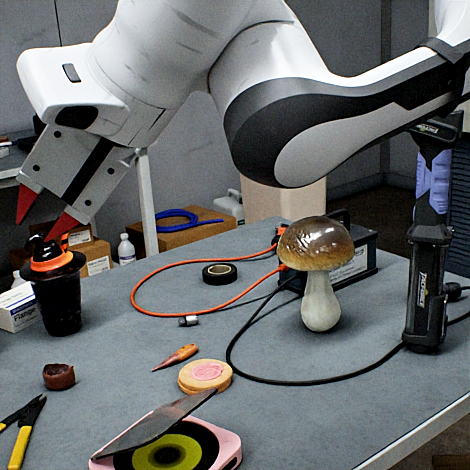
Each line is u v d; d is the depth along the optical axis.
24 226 3.029
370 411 0.864
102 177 0.599
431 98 0.531
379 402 0.881
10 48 2.799
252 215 3.221
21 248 2.826
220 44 0.512
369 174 4.402
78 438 0.850
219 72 0.540
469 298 1.143
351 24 3.975
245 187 3.199
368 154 4.348
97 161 0.572
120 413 0.895
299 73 0.502
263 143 0.496
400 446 0.809
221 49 0.522
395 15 4.078
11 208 2.971
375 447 0.796
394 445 0.801
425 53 0.519
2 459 0.819
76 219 0.640
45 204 3.066
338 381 0.933
